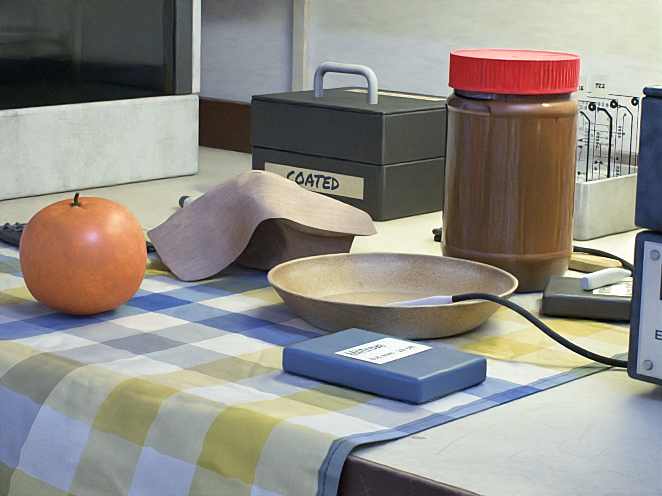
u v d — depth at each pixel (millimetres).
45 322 953
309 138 1336
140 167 1460
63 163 1395
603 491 694
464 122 1045
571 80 1042
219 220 1072
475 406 808
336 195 1324
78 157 1406
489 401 817
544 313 991
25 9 1643
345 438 741
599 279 1004
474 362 835
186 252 1074
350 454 735
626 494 691
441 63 1493
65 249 937
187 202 1319
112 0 1552
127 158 1447
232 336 931
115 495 809
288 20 1614
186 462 786
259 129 1374
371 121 1289
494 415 797
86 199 969
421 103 1343
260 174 1062
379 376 815
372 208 1300
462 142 1048
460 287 1017
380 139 1285
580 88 1282
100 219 947
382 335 881
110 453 814
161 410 803
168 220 1079
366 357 835
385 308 902
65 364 862
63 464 829
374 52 1545
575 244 1227
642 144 810
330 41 1581
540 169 1037
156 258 1137
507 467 722
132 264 954
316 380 846
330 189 1328
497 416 796
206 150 1673
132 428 810
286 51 1622
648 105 805
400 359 834
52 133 1382
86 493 819
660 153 804
